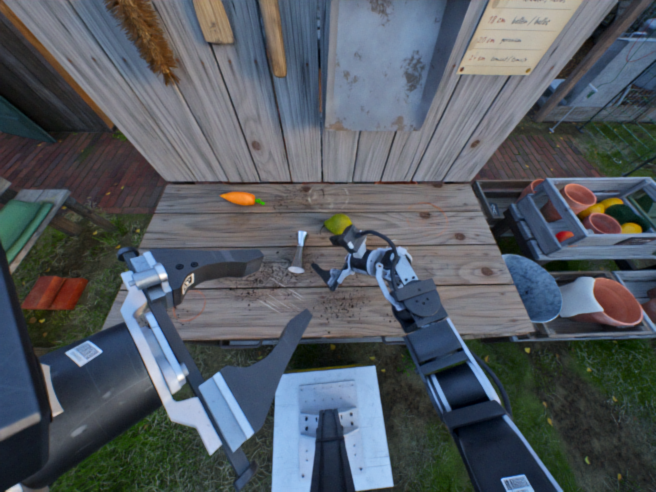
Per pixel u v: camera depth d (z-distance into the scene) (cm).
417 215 71.1
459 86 50.4
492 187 129.9
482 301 57.9
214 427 12.2
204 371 116.6
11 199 114.8
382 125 51.8
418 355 32.8
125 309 14.1
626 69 195.6
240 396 13.0
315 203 72.6
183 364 12.2
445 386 30.7
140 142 61.3
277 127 58.3
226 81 48.4
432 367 33.1
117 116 54.7
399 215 71.0
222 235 65.9
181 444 101.6
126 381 10.6
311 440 67.7
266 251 63.6
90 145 201.3
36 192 122.8
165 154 65.0
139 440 102.6
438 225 69.4
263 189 75.1
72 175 182.8
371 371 77.9
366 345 124.2
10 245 103.3
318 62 47.3
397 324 54.6
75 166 187.9
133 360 11.0
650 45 180.6
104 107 52.7
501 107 54.9
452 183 81.8
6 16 139.8
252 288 59.4
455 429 27.7
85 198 171.6
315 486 28.8
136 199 172.0
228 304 56.1
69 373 9.8
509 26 41.3
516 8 39.1
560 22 40.8
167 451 100.3
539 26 41.3
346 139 62.0
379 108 48.9
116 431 10.6
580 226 74.2
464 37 42.7
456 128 59.7
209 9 37.3
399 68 43.2
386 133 60.6
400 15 37.4
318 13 50.4
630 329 90.5
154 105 52.6
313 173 73.1
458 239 67.0
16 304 6.2
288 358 15.5
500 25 41.1
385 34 39.3
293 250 64.0
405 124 51.7
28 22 39.4
